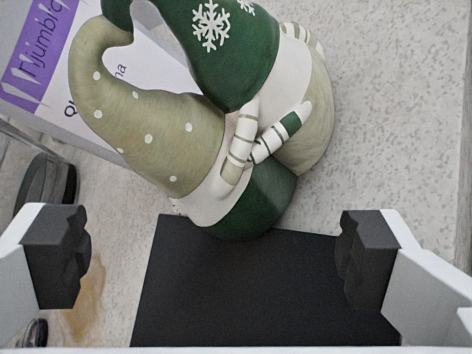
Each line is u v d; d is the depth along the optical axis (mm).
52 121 233
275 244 229
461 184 179
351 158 213
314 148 209
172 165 168
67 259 88
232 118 184
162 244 304
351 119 220
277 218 225
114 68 245
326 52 246
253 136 176
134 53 254
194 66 164
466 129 188
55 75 222
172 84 279
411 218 182
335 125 226
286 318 210
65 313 388
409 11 213
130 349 54
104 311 341
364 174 205
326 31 251
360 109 218
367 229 93
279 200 216
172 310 275
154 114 159
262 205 205
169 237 301
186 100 172
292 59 180
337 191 213
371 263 89
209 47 155
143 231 333
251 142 176
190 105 171
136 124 154
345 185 211
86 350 53
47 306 91
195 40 154
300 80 182
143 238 330
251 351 54
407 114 198
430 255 85
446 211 173
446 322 79
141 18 753
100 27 137
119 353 53
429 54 198
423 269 82
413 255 85
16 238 84
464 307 75
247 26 160
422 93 195
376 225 94
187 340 257
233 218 199
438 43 197
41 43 213
